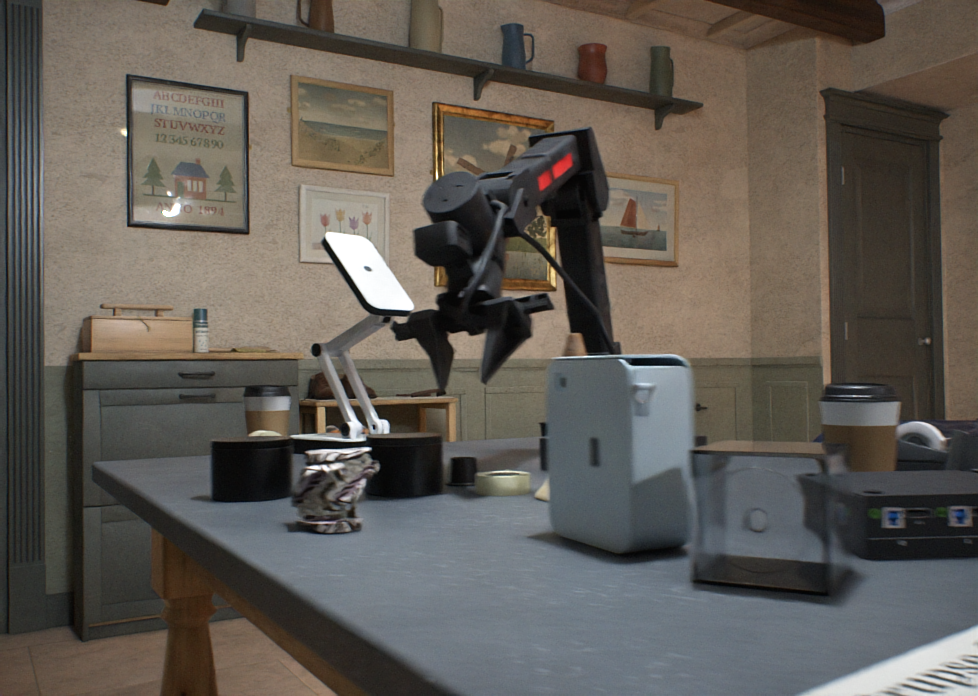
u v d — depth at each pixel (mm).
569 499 661
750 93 5142
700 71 4996
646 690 346
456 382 4177
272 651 2973
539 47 4453
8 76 3252
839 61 4836
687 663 377
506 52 4228
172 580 1234
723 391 5031
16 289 3250
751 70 5135
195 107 3595
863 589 499
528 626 436
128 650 3006
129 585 3170
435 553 616
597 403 626
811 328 4776
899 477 673
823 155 4754
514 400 4335
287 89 3800
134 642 3096
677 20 4869
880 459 763
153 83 3516
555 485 679
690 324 4917
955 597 479
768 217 5030
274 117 3769
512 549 626
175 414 3261
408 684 384
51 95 3344
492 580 533
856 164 4905
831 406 778
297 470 1167
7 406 3250
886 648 394
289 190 3795
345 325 3908
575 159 1188
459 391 4177
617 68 4699
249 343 3695
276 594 545
